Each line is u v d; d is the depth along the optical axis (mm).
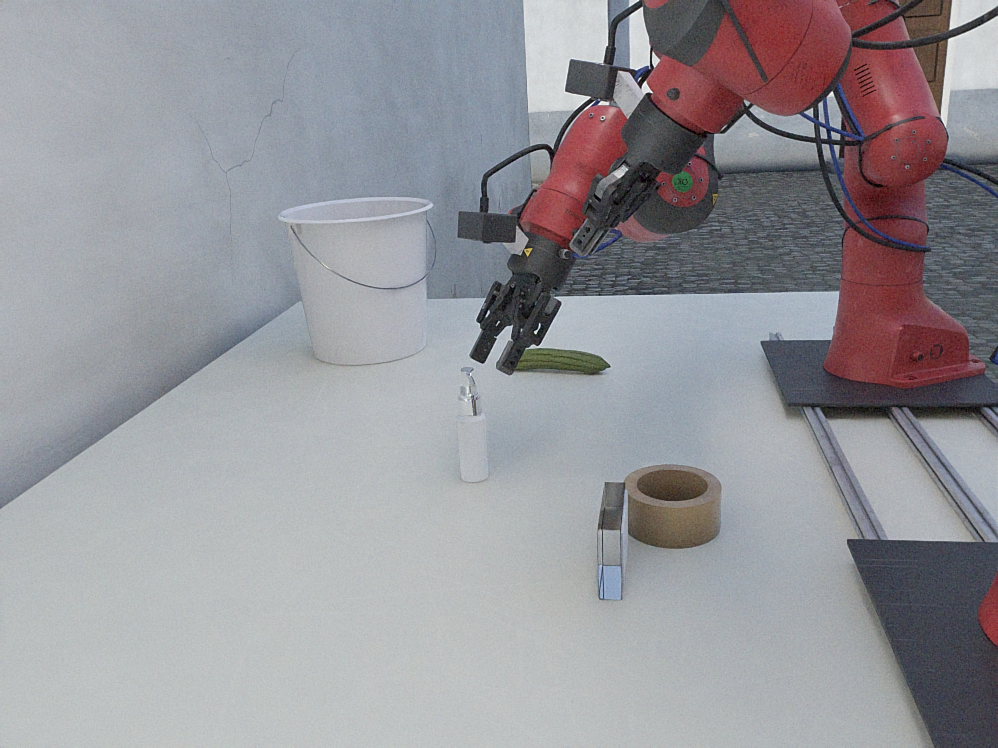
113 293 1447
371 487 1095
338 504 1056
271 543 975
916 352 1250
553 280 1050
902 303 1239
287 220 1496
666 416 1260
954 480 989
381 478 1118
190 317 1681
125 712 722
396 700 717
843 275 1281
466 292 3980
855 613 793
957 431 1155
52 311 1303
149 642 812
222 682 751
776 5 680
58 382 1317
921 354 1252
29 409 1257
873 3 1125
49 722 715
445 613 829
